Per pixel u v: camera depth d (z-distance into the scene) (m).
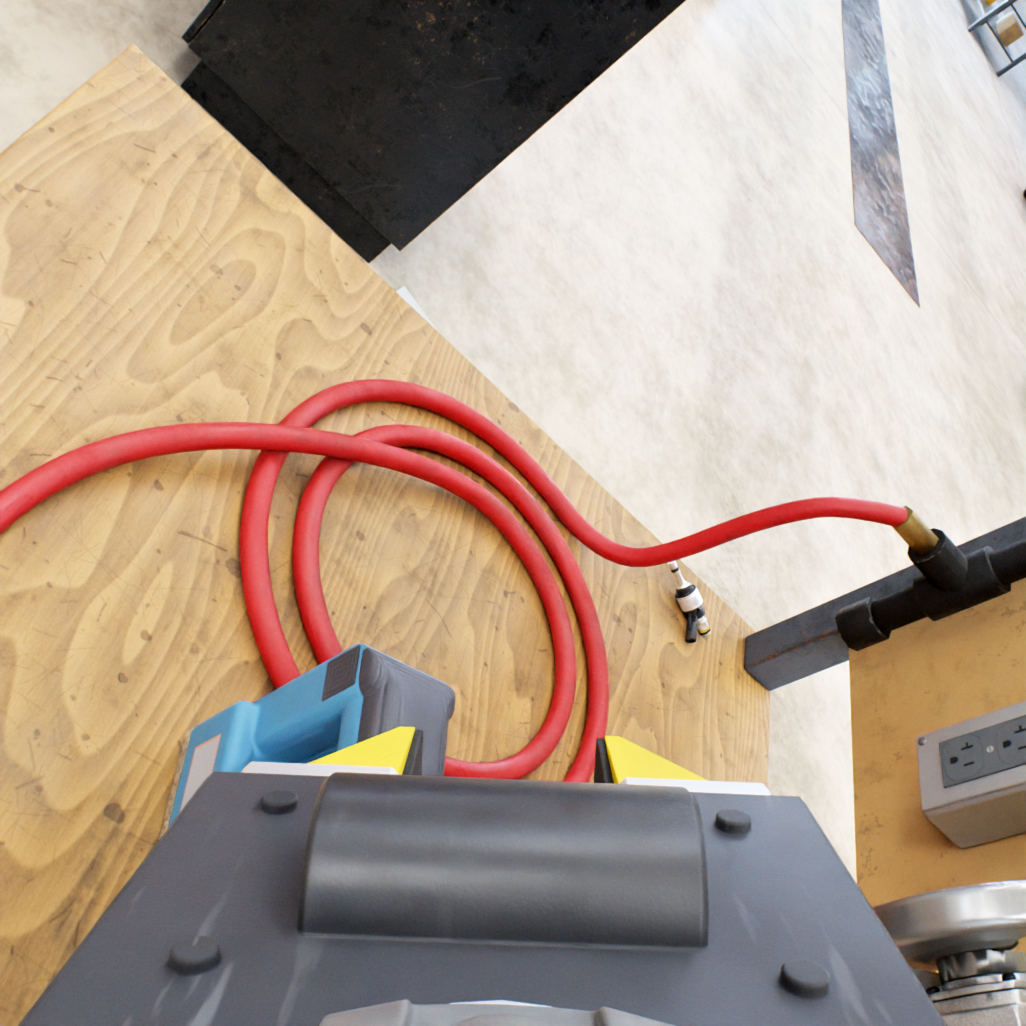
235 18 1.950
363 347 0.777
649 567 0.934
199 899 0.148
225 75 2.028
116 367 0.610
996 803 0.678
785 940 0.145
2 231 0.592
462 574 0.751
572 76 1.913
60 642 0.517
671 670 0.891
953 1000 0.514
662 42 4.328
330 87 2.007
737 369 3.485
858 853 0.780
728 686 0.946
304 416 0.681
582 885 0.143
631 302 3.125
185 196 0.708
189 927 0.141
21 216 0.606
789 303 4.121
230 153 0.760
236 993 0.127
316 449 0.661
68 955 0.461
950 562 0.788
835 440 3.863
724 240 3.895
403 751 0.234
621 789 0.157
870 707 0.859
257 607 0.596
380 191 2.137
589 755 0.746
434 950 0.138
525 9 1.849
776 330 3.896
